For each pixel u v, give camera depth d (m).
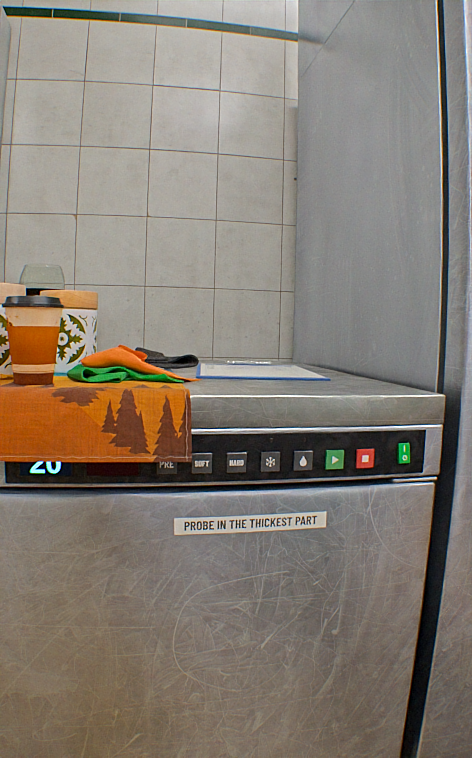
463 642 0.739
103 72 1.383
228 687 0.669
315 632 0.687
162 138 1.433
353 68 1.038
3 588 0.601
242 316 1.522
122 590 0.630
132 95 1.405
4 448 0.558
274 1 1.456
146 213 1.444
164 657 0.648
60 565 0.612
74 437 0.578
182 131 1.442
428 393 0.708
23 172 1.368
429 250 0.776
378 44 0.915
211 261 1.491
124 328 1.461
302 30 1.380
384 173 0.919
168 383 0.742
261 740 0.690
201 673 0.660
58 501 0.606
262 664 0.676
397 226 0.877
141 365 0.767
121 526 0.623
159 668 0.648
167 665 0.650
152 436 0.595
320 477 0.662
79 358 0.869
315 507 0.669
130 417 0.595
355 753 0.721
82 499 0.611
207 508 0.641
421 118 0.780
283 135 1.499
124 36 1.383
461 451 0.705
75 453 0.575
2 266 1.381
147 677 0.646
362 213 1.020
